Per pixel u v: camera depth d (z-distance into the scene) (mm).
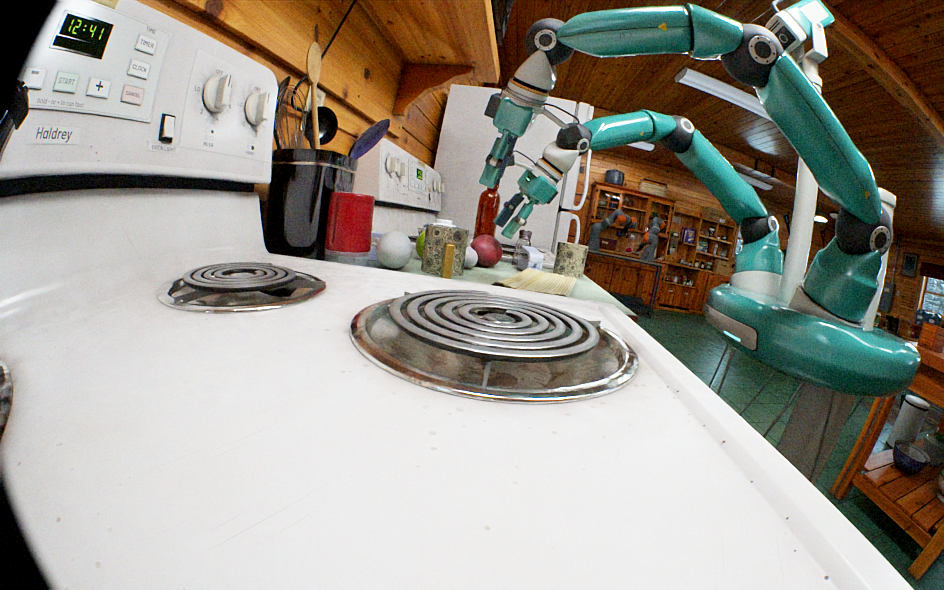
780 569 72
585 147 625
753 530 93
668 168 5891
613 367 273
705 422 174
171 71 151
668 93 2959
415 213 1277
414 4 591
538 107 439
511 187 1624
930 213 2743
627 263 5722
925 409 1400
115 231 143
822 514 89
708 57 348
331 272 396
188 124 208
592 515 101
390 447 117
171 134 182
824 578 63
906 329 4245
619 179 5564
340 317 244
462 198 1618
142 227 183
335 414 126
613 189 5608
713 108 2988
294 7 360
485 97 1511
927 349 930
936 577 413
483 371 280
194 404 92
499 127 454
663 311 5941
